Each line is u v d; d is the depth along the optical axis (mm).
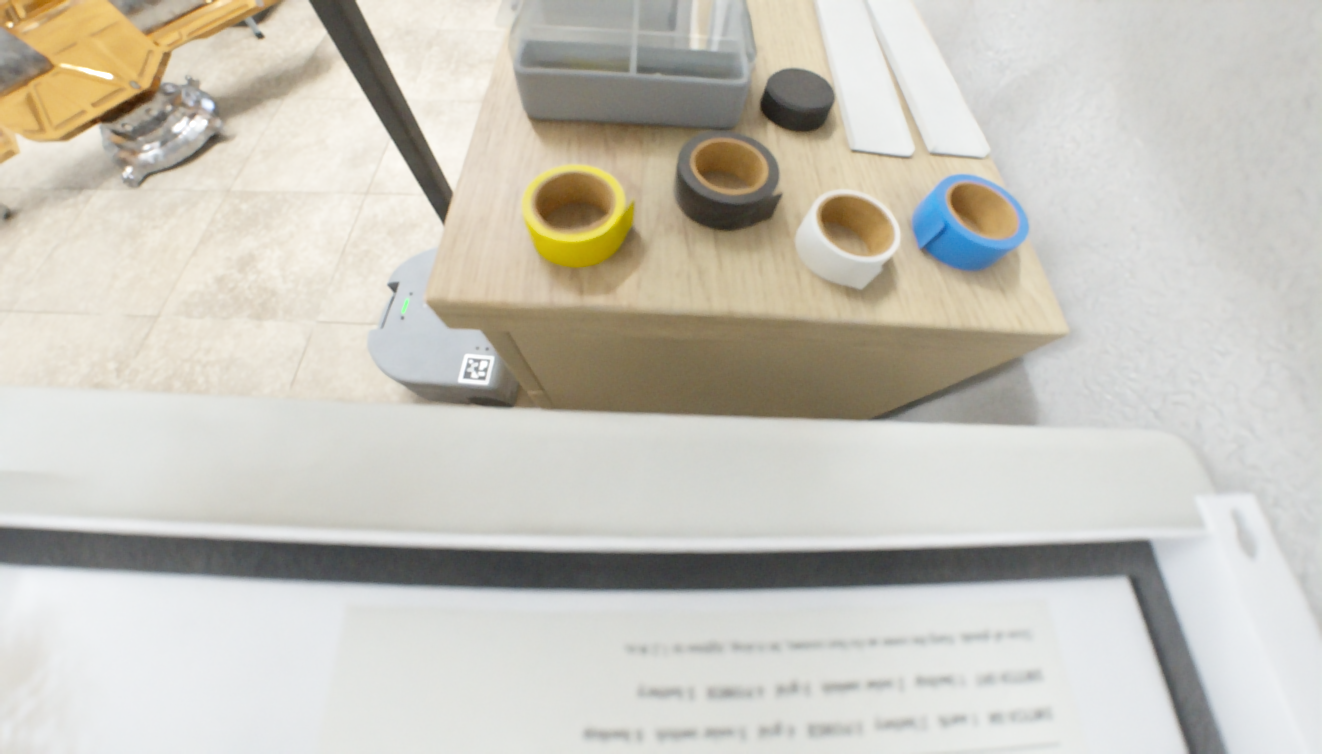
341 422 113
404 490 106
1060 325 186
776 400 306
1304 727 78
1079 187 206
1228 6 146
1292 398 130
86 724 81
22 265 953
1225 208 149
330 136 1170
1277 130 134
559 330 199
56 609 89
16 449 104
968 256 187
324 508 103
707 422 121
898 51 266
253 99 1225
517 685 89
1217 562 93
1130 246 182
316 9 385
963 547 103
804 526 108
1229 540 93
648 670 92
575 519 106
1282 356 133
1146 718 91
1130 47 181
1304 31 126
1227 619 90
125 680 85
